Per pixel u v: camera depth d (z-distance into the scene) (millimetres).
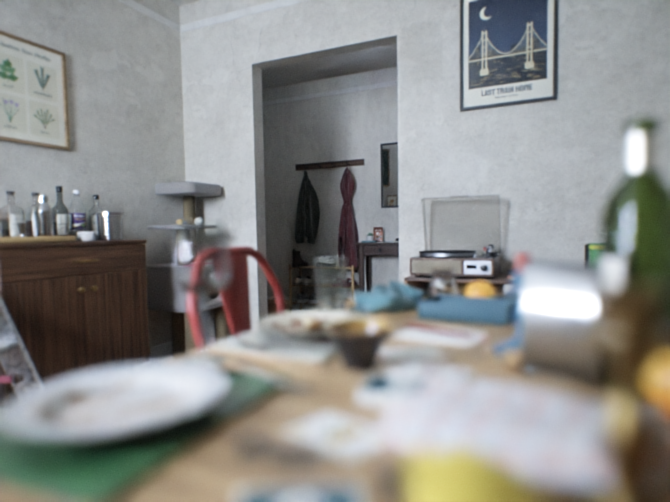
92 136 2881
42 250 2206
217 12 3396
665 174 2322
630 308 260
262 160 3424
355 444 408
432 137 2792
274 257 5676
